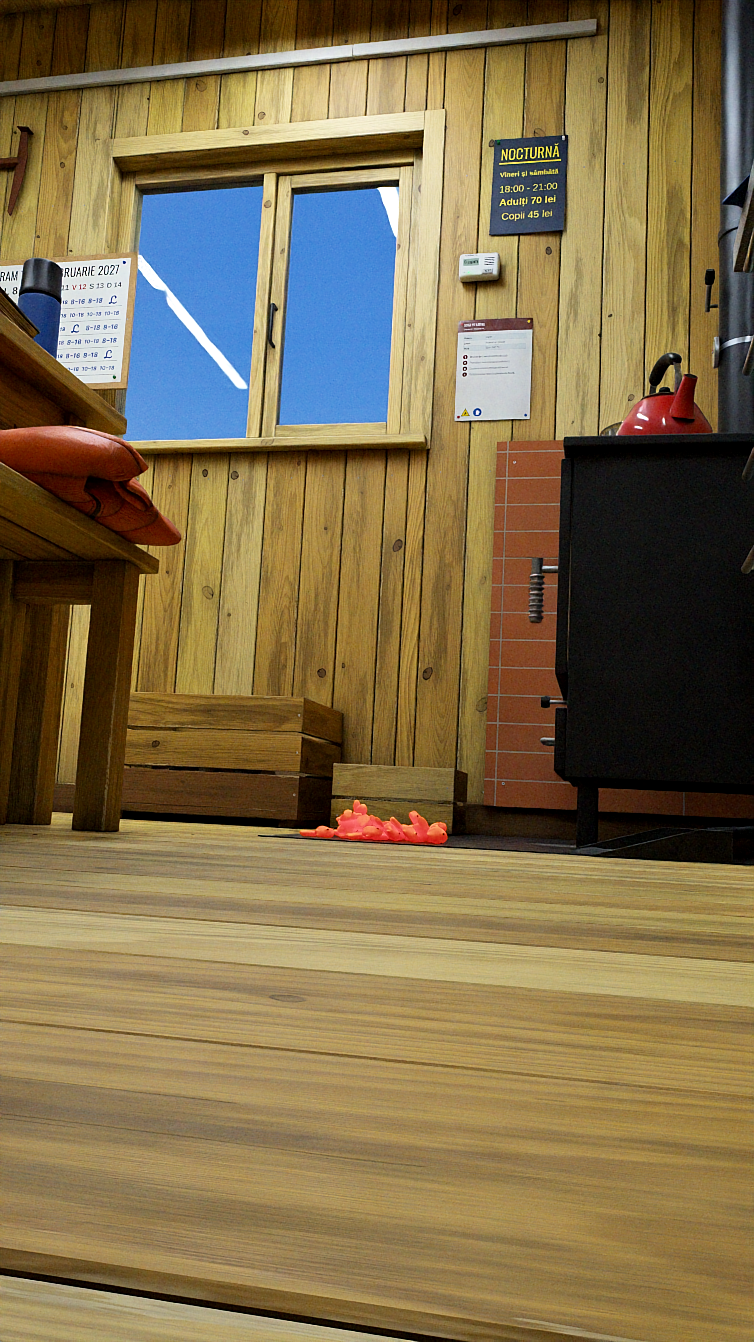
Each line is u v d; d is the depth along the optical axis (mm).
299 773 2840
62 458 1377
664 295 2920
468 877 943
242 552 3077
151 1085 206
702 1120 202
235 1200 149
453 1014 297
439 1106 202
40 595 1700
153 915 508
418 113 3143
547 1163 172
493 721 2834
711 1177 169
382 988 335
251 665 3025
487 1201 153
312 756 2642
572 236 2999
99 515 1526
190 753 2598
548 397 2949
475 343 3010
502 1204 153
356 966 379
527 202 3036
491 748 2826
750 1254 139
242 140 3254
